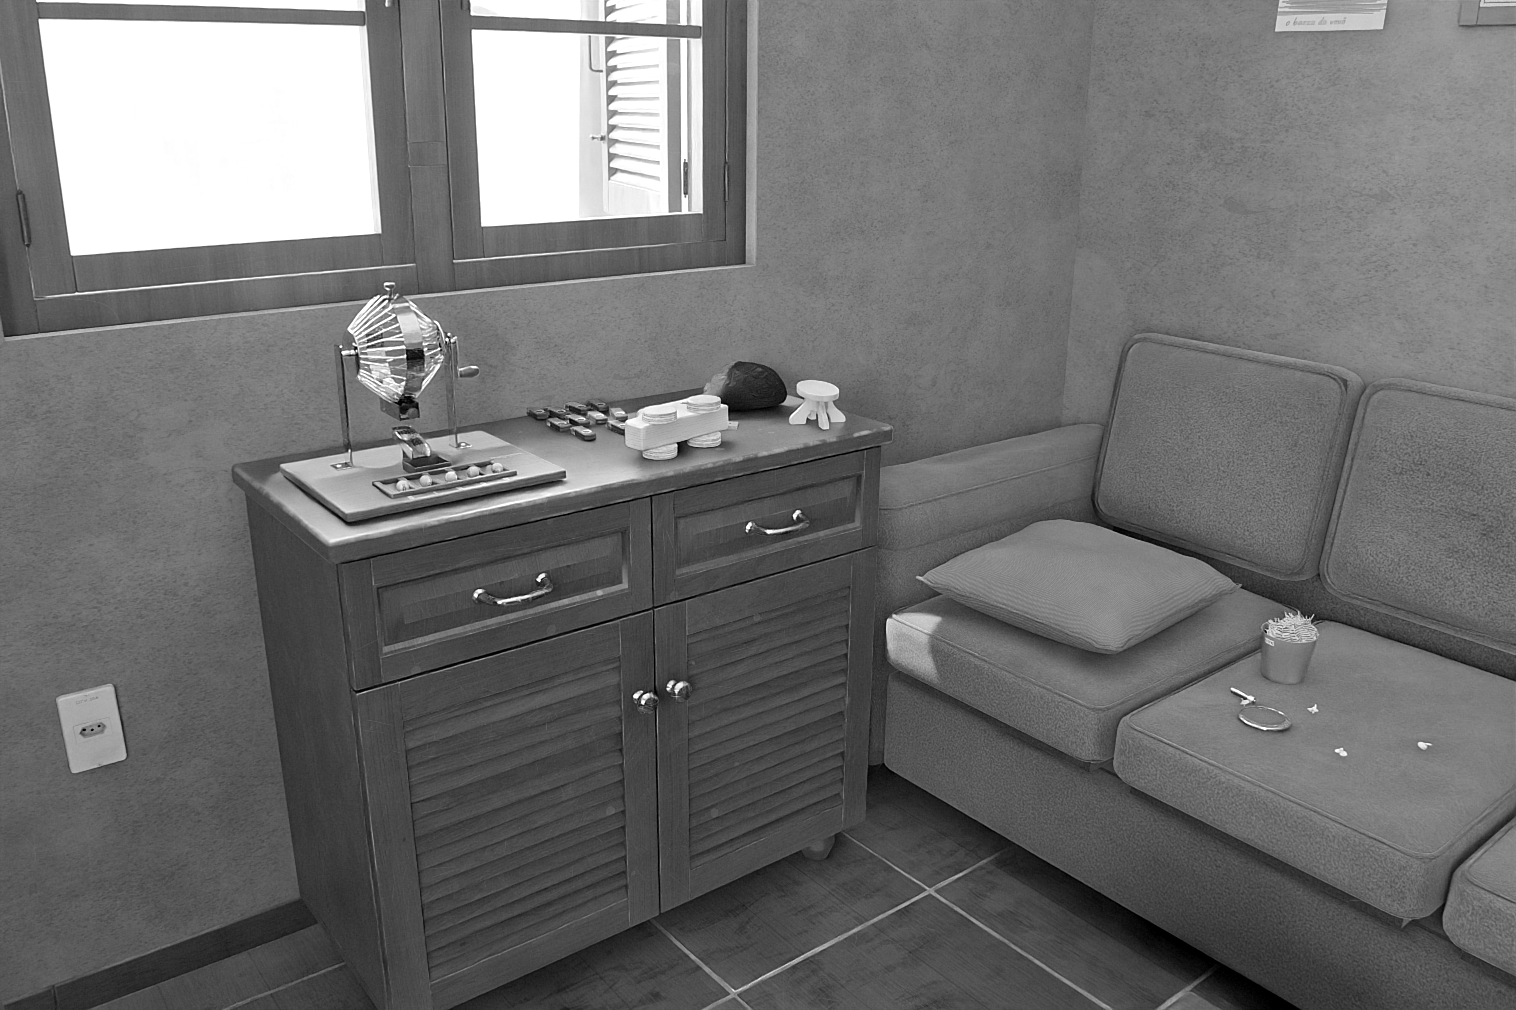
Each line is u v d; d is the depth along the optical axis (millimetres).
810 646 1938
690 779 1848
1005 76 2461
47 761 1643
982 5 2373
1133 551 2084
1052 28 2512
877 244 2359
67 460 1567
